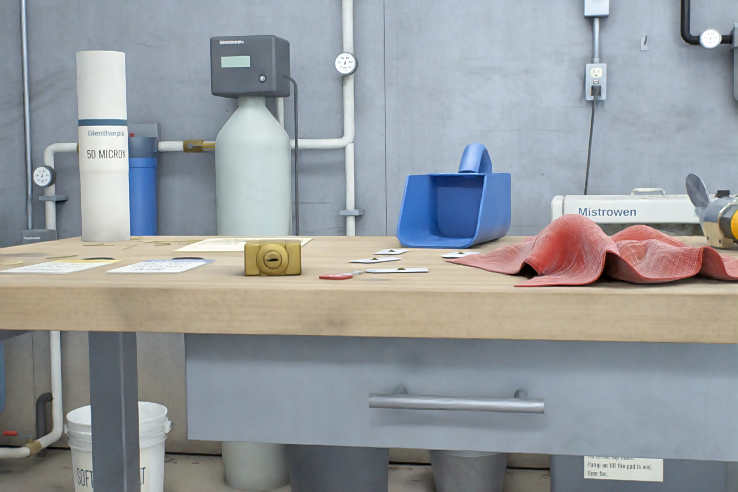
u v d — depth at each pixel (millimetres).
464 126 3245
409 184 1265
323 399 906
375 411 898
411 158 3284
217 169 3099
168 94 3420
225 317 853
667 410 851
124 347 1419
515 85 3206
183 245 1308
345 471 2797
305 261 1073
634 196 2885
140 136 3417
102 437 1428
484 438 881
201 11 3377
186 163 3426
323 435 908
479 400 837
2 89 3529
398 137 3287
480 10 3209
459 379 882
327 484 2802
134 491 1453
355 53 3293
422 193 1312
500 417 877
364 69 3291
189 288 858
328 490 2804
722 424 844
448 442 888
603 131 3167
